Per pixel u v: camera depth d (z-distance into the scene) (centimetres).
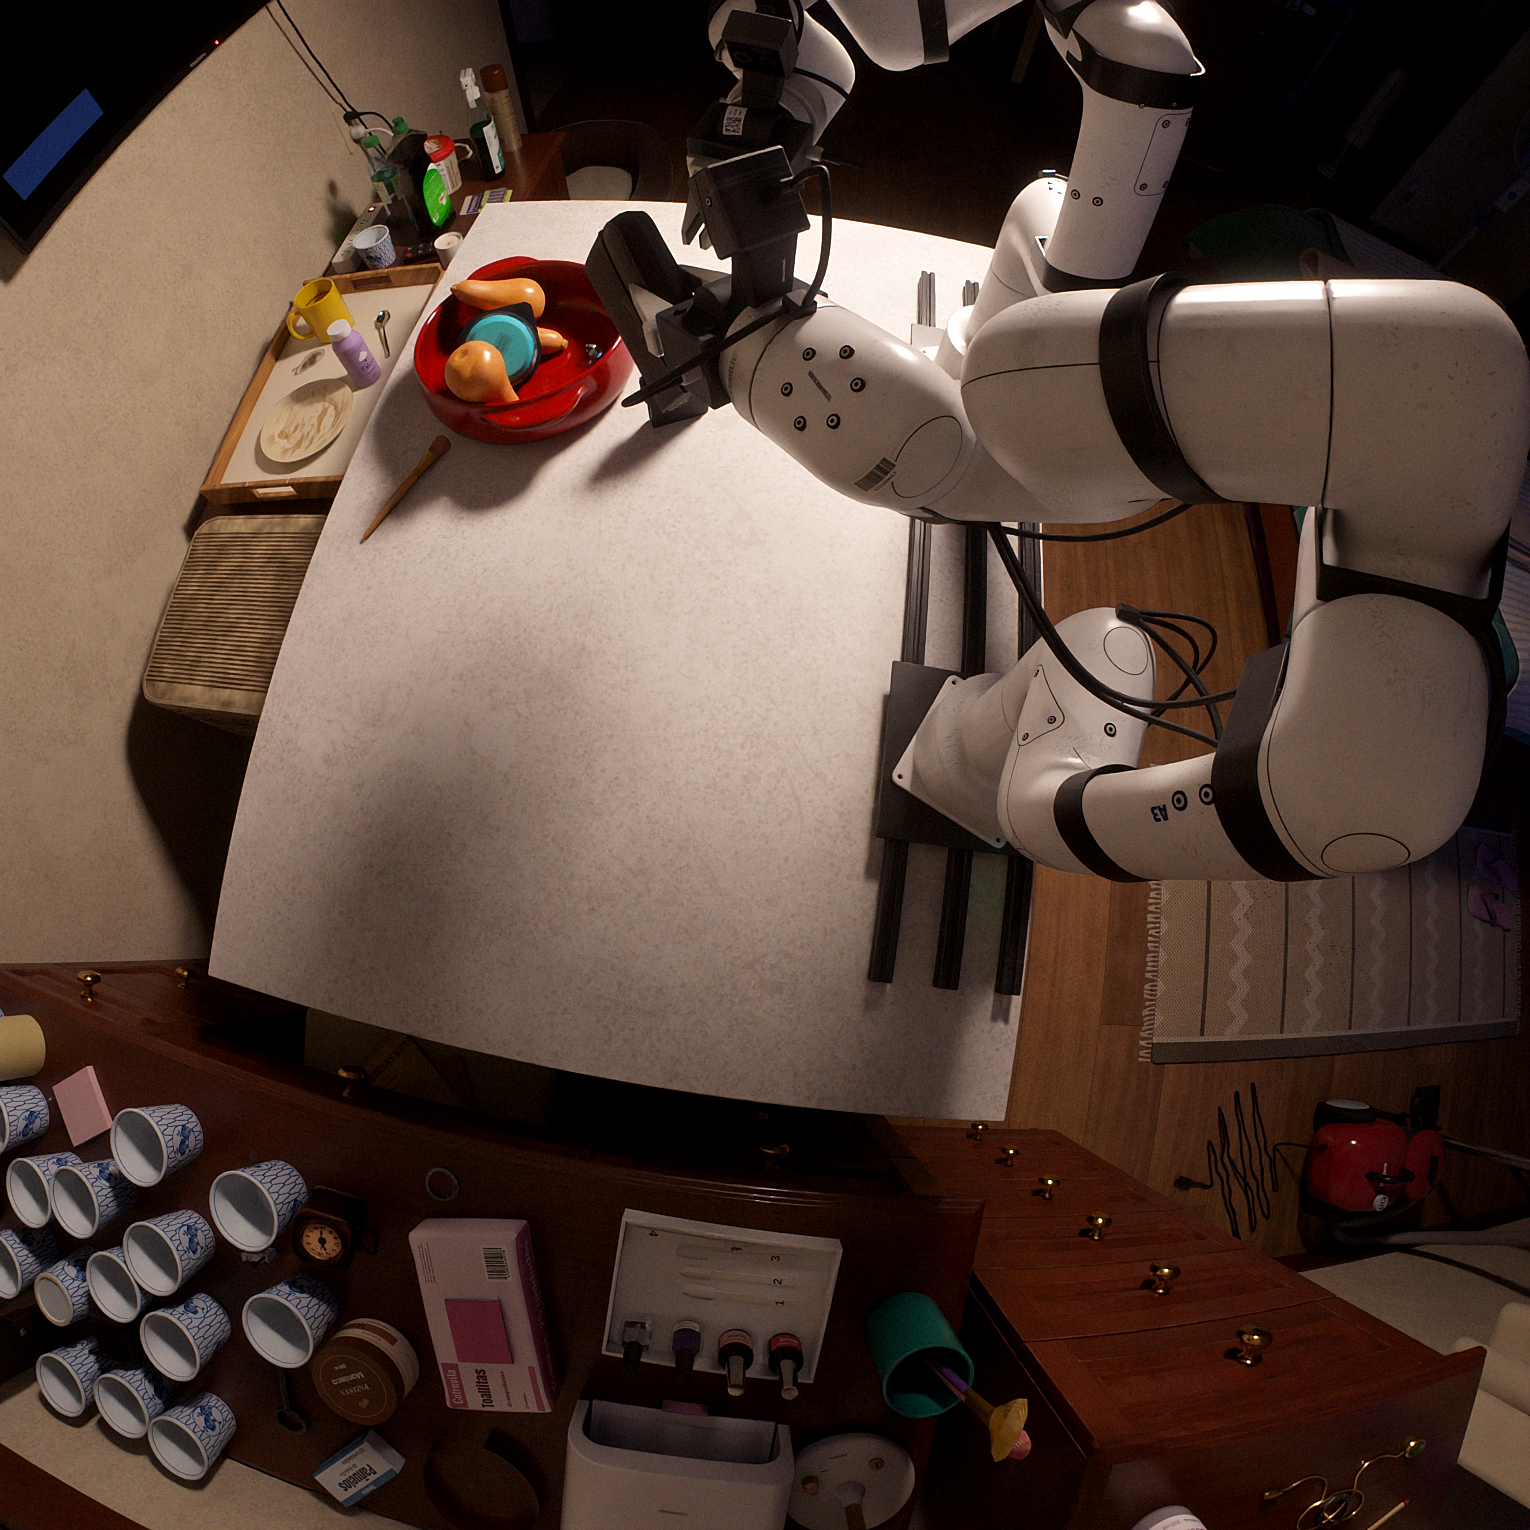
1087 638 37.2
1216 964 133.8
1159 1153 125.9
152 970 90.5
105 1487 35.5
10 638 64.9
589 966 62.0
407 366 75.8
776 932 63.1
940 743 56.4
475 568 69.7
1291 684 20.7
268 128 79.1
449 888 63.1
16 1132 47.5
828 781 66.0
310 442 95.3
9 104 36.2
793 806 65.4
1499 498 13.2
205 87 63.0
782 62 30.3
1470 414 11.7
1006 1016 61.9
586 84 196.1
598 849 64.2
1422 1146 104.7
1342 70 194.3
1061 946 134.8
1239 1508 28.2
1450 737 15.3
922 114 194.8
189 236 74.3
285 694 66.5
